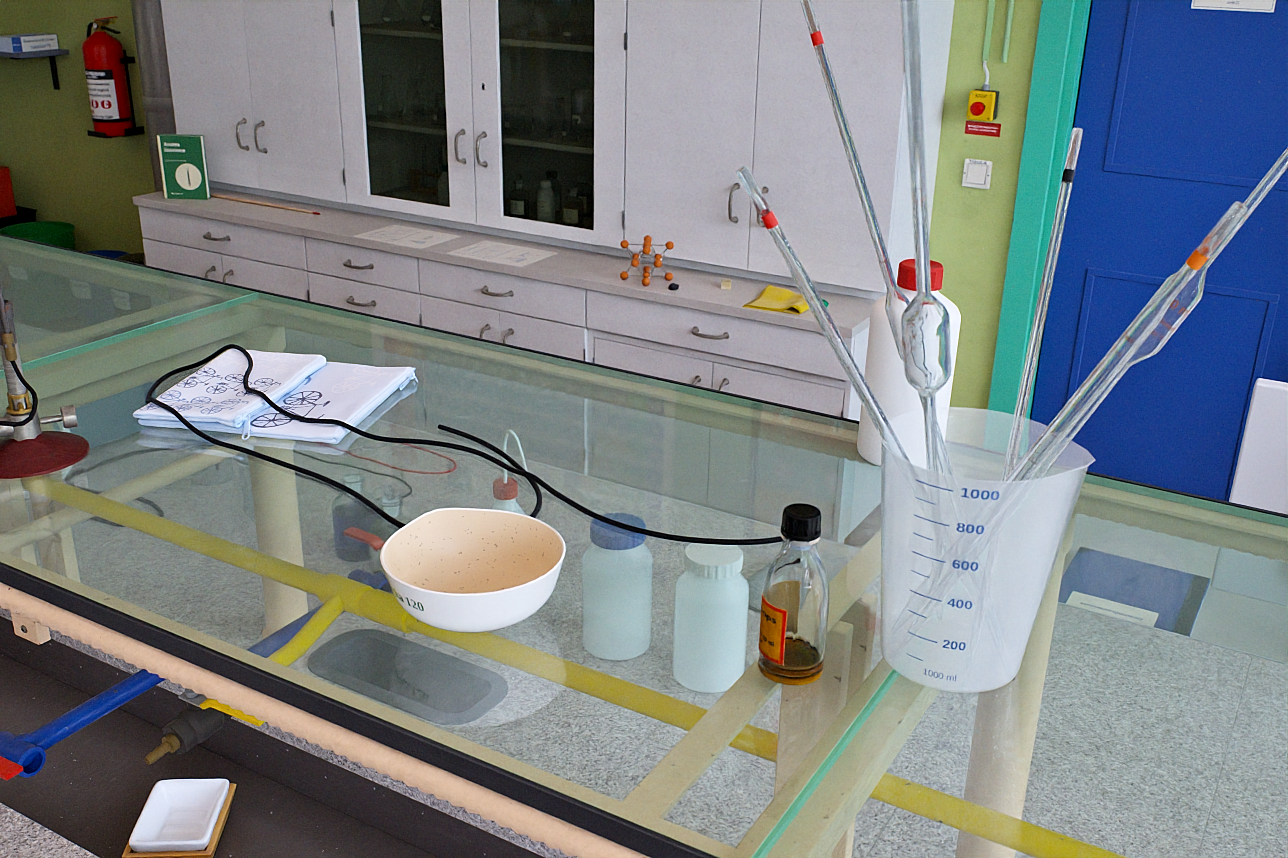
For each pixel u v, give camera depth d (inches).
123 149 220.54
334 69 171.61
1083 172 141.81
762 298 143.38
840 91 136.36
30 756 45.79
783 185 143.34
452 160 166.36
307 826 58.95
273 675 30.22
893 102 133.78
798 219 143.76
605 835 25.95
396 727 28.40
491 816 27.43
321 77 173.26
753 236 147.38
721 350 144.50
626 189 154.14
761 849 25.19
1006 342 149.81
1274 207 133.13
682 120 147.20
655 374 151.20
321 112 175.33
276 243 175.91
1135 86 136.20
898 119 134.10
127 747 64.18
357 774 58.28
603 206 156.64
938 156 147.62
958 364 154.70
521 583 33.82
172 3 183.17
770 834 25.48
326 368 49.26
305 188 181.60
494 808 27.30
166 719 65.11
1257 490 72.42
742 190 146.18
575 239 160.41
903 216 141.43
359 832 58.64
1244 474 72.50
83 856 51.18
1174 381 144.14
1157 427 146.81
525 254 160.53
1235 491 73.06
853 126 136.88
